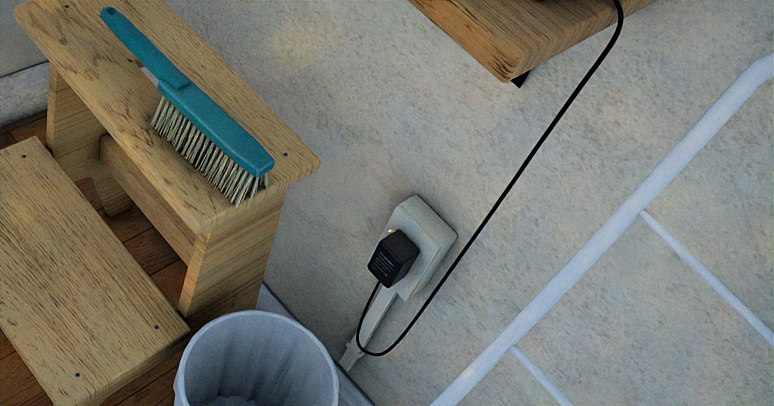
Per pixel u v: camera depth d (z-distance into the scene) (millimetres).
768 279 633
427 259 880
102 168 1226
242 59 1028
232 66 1051
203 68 944
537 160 756
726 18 568
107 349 941
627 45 636
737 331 676
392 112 871
